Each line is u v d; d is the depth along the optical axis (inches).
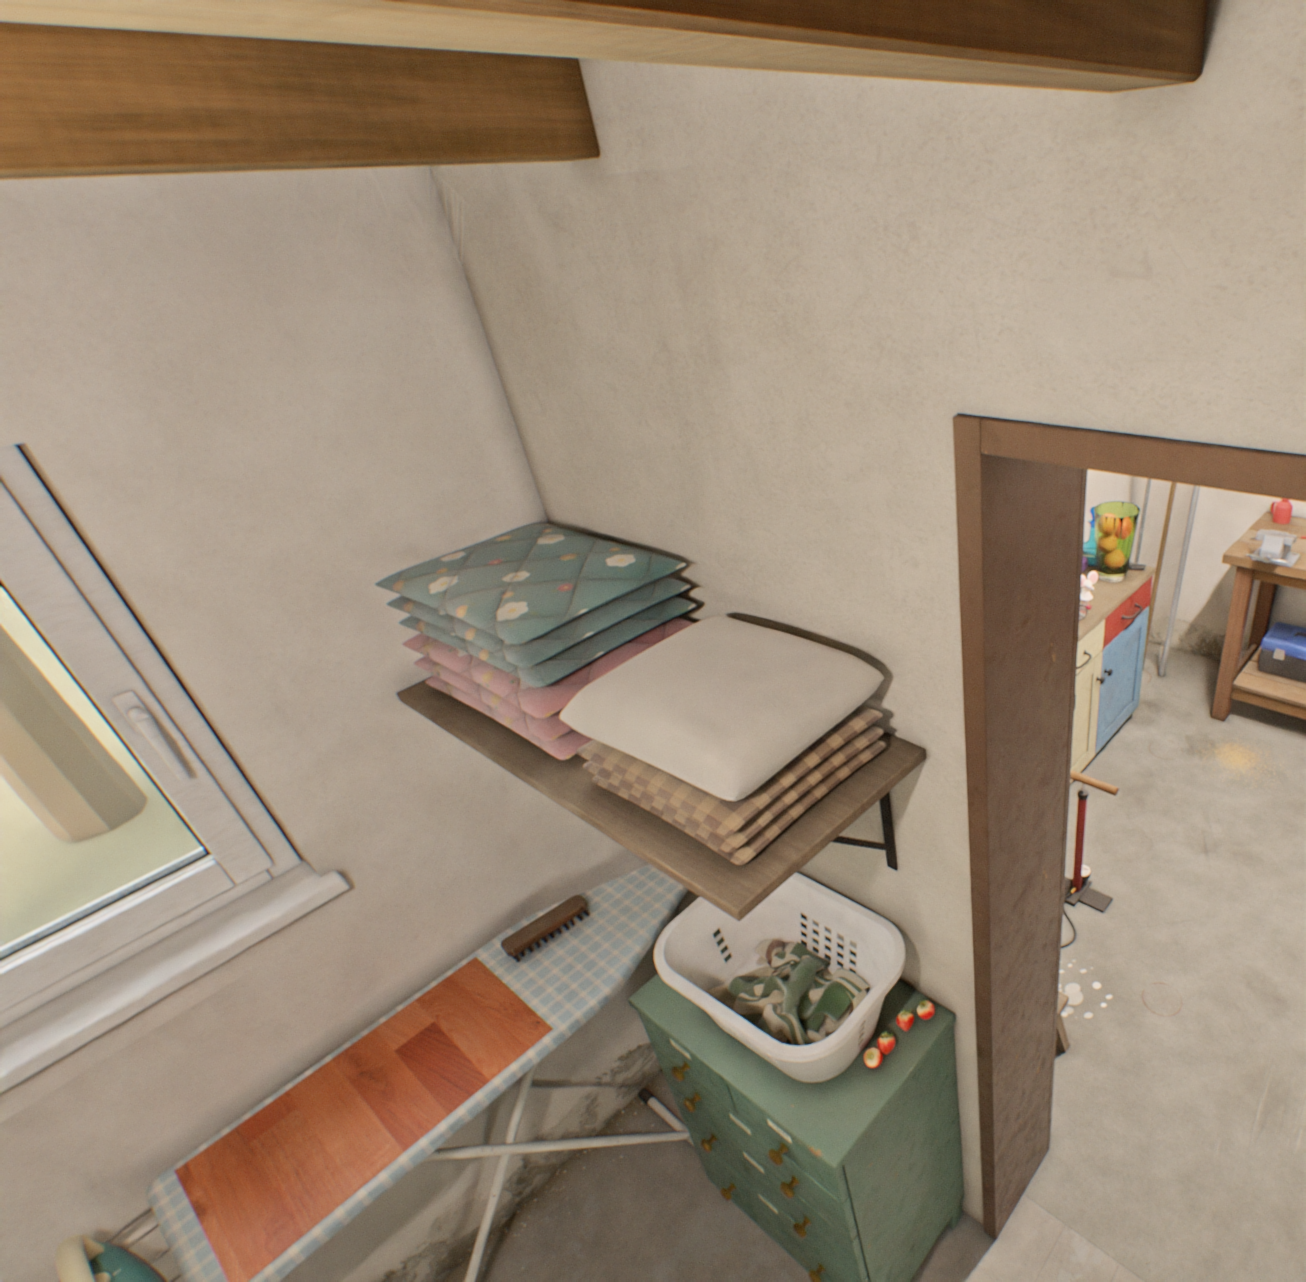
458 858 67.26
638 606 50.78
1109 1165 84.52
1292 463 28.00
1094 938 109.43
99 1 8.09
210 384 46.14
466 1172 77.52
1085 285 29.84
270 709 53.24
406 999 67.20
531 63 37.81
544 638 46.95
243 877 56.67
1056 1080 92.72
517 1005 64.76
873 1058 58.63
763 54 14.11
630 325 46.82
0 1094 47.89
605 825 44.61
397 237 51.23
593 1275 78.73
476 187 49.43
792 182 35.42
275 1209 52.50
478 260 53.08
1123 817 129.35
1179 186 26.44
